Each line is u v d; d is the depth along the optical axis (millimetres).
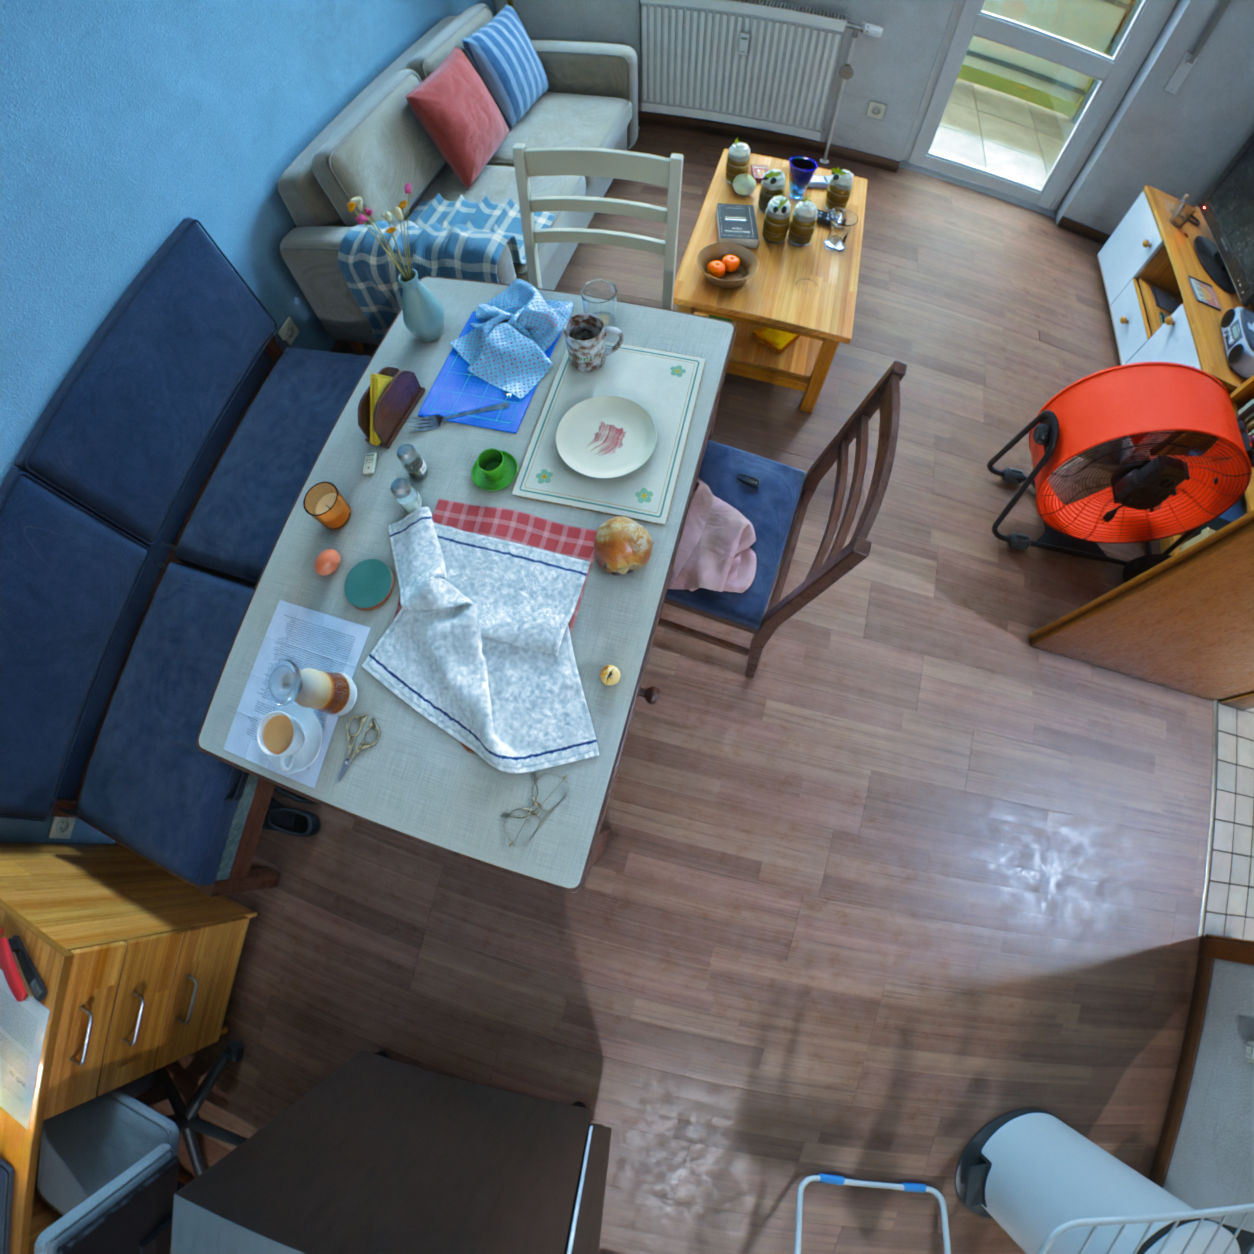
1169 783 1605
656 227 2341
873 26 1826
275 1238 615
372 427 1110
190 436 1413
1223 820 1556
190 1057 1385
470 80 1645
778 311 1645
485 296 1266
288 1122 933
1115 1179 909
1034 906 1515
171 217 1211
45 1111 752
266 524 1442
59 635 1140
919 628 1784
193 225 1212
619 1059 1425
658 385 1170
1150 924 1470
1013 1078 1357
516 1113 1223
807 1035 1434
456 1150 1009
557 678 988
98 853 1379
